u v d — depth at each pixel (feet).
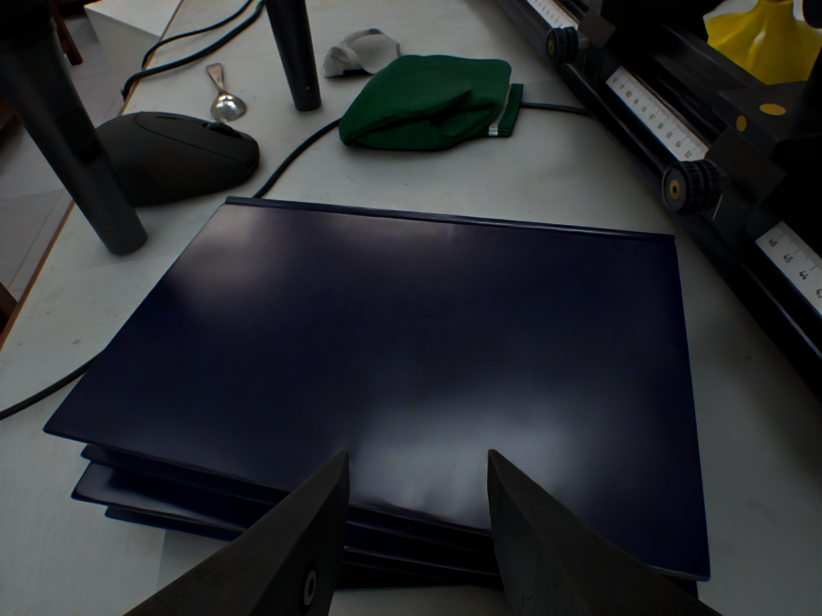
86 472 0.658
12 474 0.770
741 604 0.580
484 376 0.608
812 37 1.282
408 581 0.621
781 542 0.621
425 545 0.566
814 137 0.616
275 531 0.284
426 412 0.582
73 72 9.941
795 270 0.673
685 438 0.534
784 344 0.671
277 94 1.593
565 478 0.517
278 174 1.265
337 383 0.618
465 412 0.578
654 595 0.228
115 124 1.202
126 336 0.699
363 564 0.630
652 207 1.075
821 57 0.627
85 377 0.656
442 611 0.603
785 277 0.679
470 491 0.517
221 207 0.889
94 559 0.675
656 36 0.995
